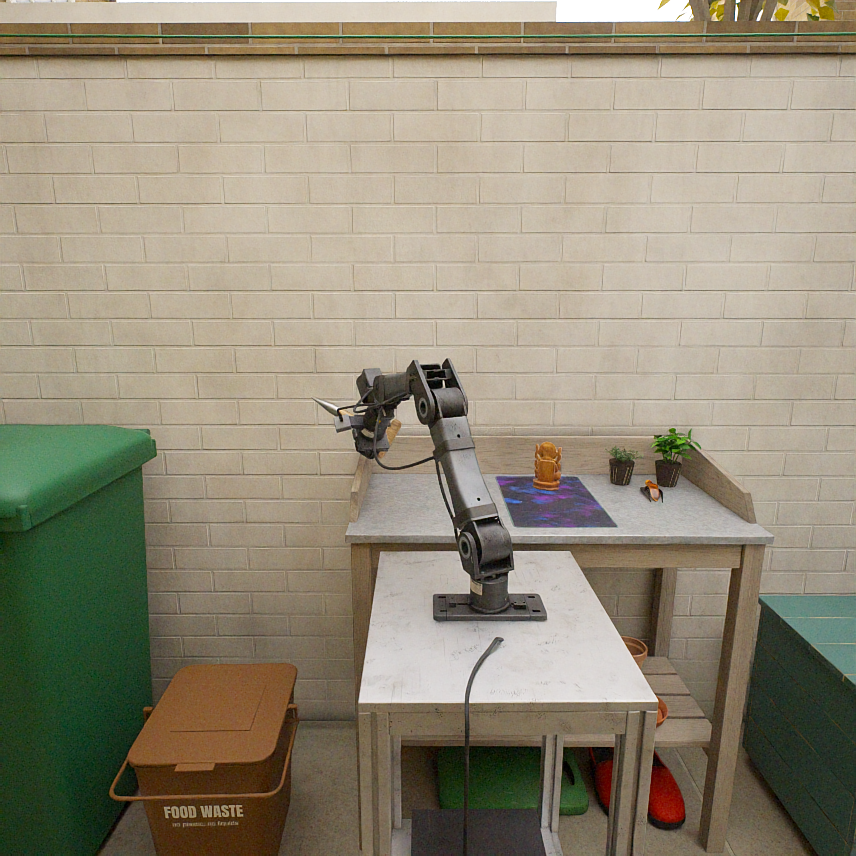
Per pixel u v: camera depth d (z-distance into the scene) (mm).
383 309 1633
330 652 1868
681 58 1492
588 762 1749
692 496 1518
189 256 1606
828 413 1689
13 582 1145
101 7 3249
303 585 1818
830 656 1365
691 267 1603
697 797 1627
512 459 1694
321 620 1843
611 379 1672
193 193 1571
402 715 795
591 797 1627
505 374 1671
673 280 1611
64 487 1199
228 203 1575
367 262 1606
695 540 1273
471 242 1593
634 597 1819
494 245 1594
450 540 1277
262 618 1843
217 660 1877
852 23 1462
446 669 857
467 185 1561
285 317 1640
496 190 1564
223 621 1846
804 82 1502
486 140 1537
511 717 797
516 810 1289
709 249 1593
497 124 1528
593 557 1304
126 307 1637
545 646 913
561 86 1508
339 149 1544
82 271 1617
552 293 1621
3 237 1599
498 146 1540
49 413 1704
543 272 1609
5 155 1553
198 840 1320
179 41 1481
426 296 1625
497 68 1500
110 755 1470
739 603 1315
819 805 1404
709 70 1497
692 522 1344
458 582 1116
